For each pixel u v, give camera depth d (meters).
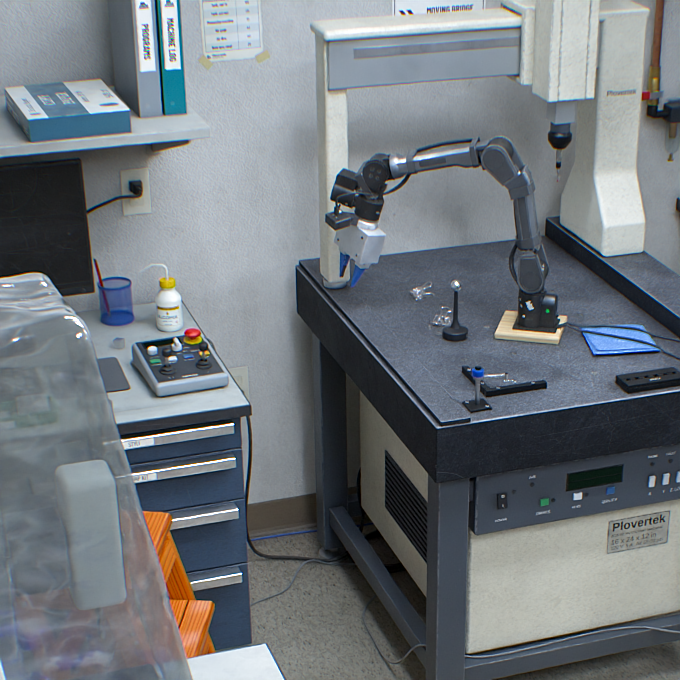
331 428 4.227
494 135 4.236
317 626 4.144
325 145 3.732
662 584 3.839
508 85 4.184
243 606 3.841
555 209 4.404
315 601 4.248
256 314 4.234
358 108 4.068
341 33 3.593
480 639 3.719
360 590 4.299
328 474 4.289
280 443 4.441
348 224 3.643
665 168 4.467
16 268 3.745
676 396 3.467
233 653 2.498
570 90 3.736
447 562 3.513
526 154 4.295
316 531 4.569
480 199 4.309
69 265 3.787
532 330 3.699
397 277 4.028
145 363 3.640
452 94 4.141
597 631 3.819
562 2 3.629
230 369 4.277
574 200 4.117
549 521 3.561
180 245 4.070
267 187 4.081
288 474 4.496
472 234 4.350
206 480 3.647
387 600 3.966
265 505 4.512
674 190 4.510
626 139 3.972
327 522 4.359
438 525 3.461
